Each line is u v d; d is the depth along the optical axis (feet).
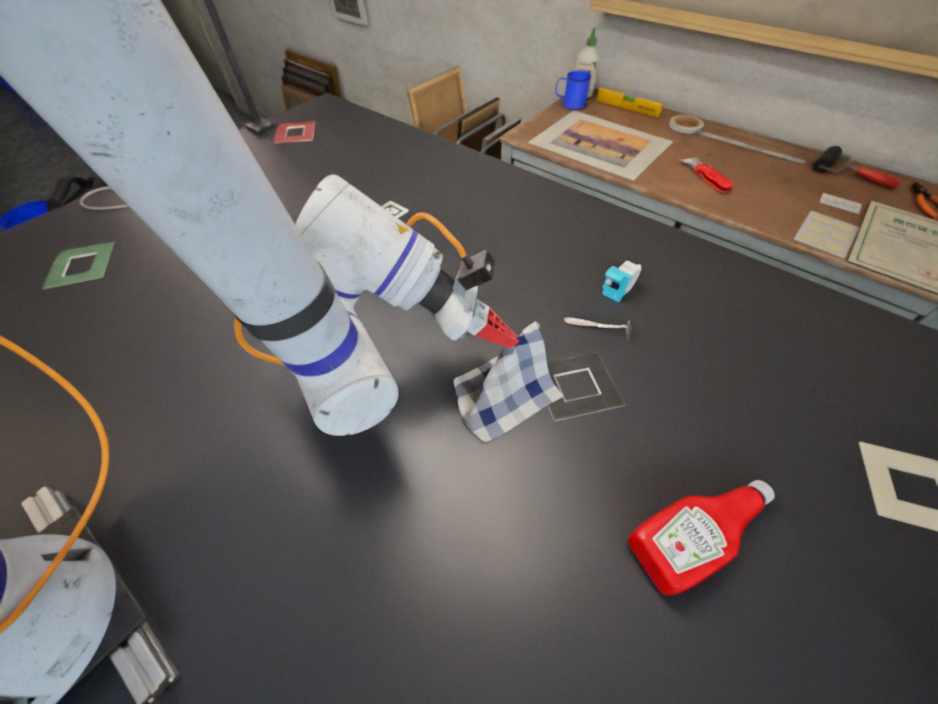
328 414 1.440
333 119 4.136
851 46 3.280
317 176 3.499
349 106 4.312
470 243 2.943
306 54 7.909
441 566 1.695
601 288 2.656
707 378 2.234
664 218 3.727
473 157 3.661
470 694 1.450
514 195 3.298
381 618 1.589
